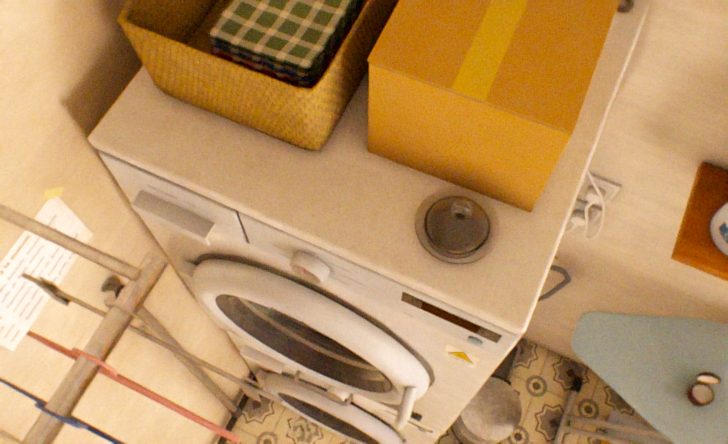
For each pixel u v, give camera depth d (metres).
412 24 0.717
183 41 0.906
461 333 0.853
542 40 0.710
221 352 1.965
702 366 1.628
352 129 0.873
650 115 1.273
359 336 0.976
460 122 0.723
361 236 0.808
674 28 1.086
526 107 0.674
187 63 0.774
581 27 0.719
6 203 0.864
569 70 0.694
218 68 0.754
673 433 1.560
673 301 1.824
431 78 0.687
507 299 0.777
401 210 0.824
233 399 2.305
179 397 1.782
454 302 0.779
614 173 1.469
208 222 0.918
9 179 0.851
